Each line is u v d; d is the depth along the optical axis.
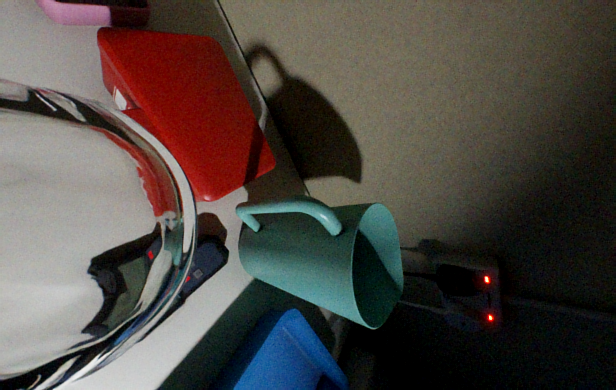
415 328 0.515
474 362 0.459
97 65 0.196
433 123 0.248
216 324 0.264
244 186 0.310
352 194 0.385
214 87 0.207
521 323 0.335
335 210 0.208
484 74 0.201
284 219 0.250
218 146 0.206
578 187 0.209
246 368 0.234
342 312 0.174
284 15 0.276
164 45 0.176
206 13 0.283
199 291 0.252
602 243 0.222
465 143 0.242
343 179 0.377
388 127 0.281
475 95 0.214
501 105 0.207
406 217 0.346
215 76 0.209
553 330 0.310
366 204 0.195
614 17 0.149
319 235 0.188
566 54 0.169
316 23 0.259
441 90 0.227
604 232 0.216
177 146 0.178
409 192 0.317
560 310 0.263
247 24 0.313
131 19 0.208
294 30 0.279
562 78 0.177
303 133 0.370
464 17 0.188
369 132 0.300
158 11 0.239
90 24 0.191
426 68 0.224
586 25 0.157
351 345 0.537
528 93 0.192
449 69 0.214
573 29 0.161
